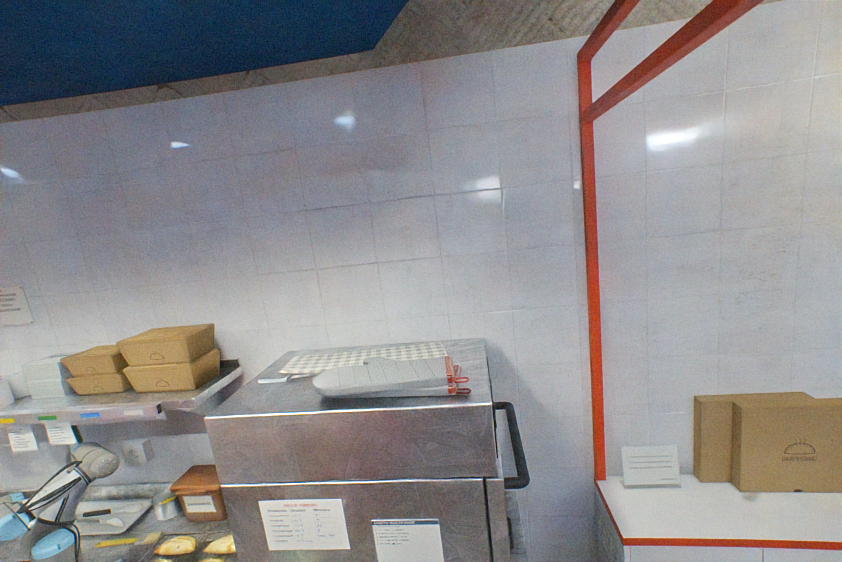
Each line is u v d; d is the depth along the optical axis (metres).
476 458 0.939
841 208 1.225
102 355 1.352
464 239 1.358
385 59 1.260
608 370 1.403
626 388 1.410
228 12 0.960
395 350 1.299
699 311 1.330
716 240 1.278
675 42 0.669
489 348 1.430
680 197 1.262
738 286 1.301
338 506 1.003
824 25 1.136
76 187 1.459
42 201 1.483
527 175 1.295
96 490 1.711
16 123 1.430
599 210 1.295
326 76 1.293
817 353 1.321
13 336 1.618
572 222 1.311
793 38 1.148
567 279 1.352
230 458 1.008
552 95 1.238
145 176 1.424
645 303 1.342
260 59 1.237
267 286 1.465
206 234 1.447
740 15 0.558
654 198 1.271
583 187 1.272
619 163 1.260
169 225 1.454
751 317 1.317
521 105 1.253
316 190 1.374
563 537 1.560
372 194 1.358
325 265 1.426
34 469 1.748
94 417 1.288
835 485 1.308
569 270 1.345
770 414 1.281
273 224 1.414
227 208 1.419
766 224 1.254
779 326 1.315
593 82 1.219
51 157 1.444
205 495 1.490
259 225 1.420
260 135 1.353
